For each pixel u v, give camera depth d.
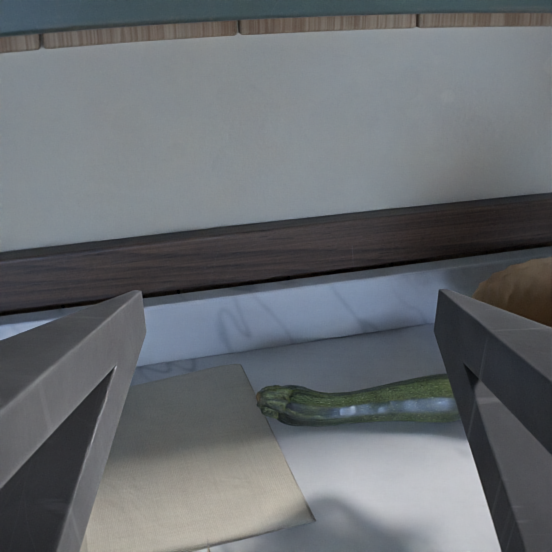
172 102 0.617
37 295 0.638
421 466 0.548
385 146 0.684
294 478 0.538
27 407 0.093
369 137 0.676
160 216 0.658
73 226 0.641
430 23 0.630
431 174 0.709
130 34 0.572
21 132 0.595
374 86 0.656
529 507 0.109
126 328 0.135
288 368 0.667
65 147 0.610
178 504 0.509
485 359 0.118
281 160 0.664
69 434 0.120
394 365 0.669
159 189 0.647
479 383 0.127
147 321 0.651
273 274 0.689
